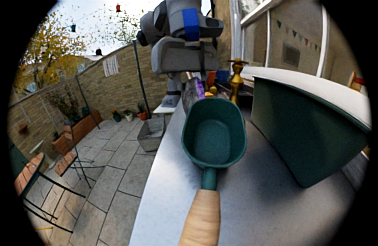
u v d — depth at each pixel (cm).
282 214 5.8
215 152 14.9
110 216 53.1
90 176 86.7
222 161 13.8
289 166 10.5
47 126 80.8
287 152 11.2
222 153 14.6
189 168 14.2
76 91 164.0
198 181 12.3
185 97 21.8
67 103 138.5
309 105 6.3
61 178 66.8
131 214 60.1
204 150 15.4
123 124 207.7
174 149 17.8
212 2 69.6
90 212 48.5
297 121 8.8
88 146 141.7
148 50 138.0
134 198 74.4
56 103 102.5
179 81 19.8
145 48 134.9
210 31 14.3
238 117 13.1
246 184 10.8
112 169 102.0
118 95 197.2
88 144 147.4
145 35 35.0
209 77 59.3
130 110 224.0
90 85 172.1
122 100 206.0
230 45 75.1
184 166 14.6
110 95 196.0
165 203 9.8
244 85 55.7
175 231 6.9
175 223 7.7
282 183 9.2
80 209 45.9
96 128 207.2
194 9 9.7
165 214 8.6
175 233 6.7
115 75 164.8
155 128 166.9
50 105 84.5
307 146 7.1
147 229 6.8
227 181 11.7
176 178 12.9
